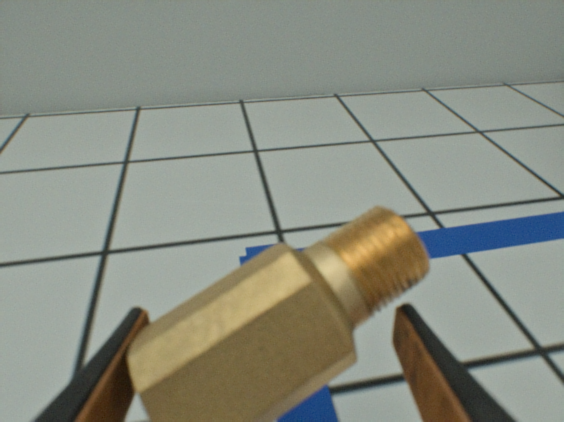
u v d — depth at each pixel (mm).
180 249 261
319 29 433
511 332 213
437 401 71
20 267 247
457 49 479
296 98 471
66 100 428
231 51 429
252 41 427
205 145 376
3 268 246
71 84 419
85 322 215
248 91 461
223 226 281
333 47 448
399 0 430
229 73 444
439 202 306
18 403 179
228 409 73
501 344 207
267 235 273
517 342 208
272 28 423
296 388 75
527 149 376
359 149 373
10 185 319
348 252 83
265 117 427
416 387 82
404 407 180
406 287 84
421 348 80
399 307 95
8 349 201
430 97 478
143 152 364
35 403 180
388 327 214
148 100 445
